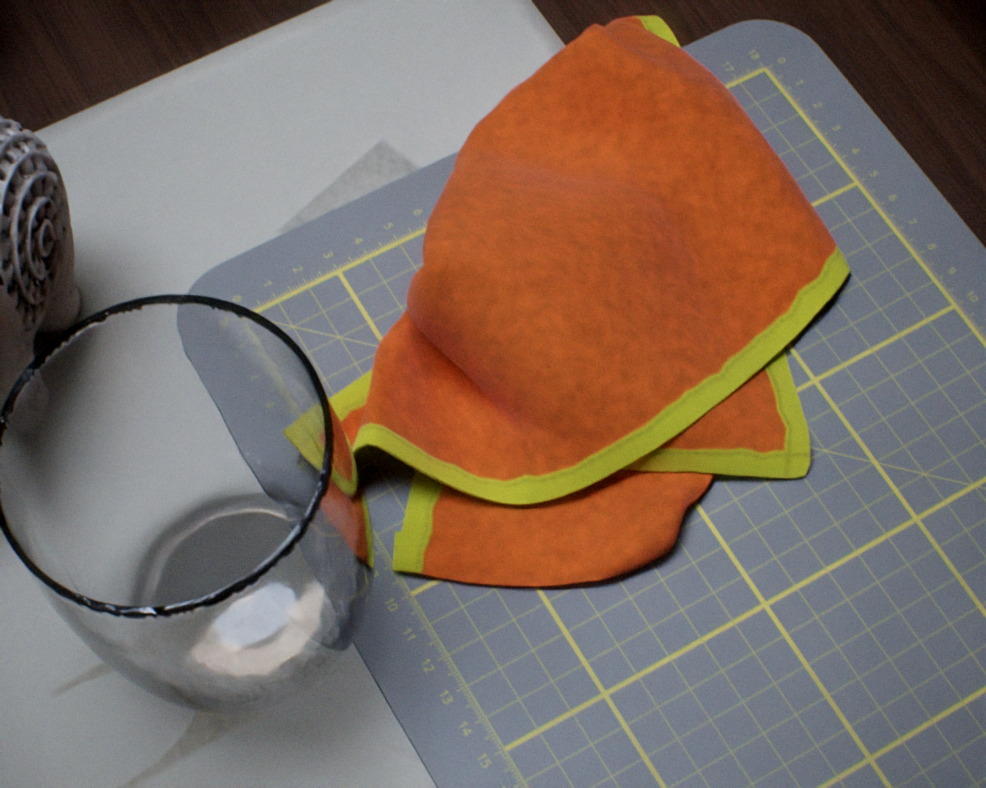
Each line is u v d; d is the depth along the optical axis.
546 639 0.491
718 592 0.497
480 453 0.511
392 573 0.500
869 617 0.493
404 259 0.546
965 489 0.510
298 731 0.483
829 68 0.578
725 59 0.580
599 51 0.541
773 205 0.536
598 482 0.507
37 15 0.595
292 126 0.573
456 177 0.524
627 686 0.485
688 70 0.551
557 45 0.587
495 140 0.548
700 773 0.473
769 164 0.539
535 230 0.503
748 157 0.538
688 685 0.485
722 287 0.529
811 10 0.594
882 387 0.525
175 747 0.481
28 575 0.504
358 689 0.488
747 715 0.481
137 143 0.571
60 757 0.479
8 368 0.486
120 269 0.549
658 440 0.499
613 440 0.498
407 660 0.488
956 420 0.520
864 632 0.491
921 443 0.517
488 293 0.490
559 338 0.493
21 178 0.476
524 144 0.547
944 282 0.541
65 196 0.505
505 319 0.491
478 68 0.583
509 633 0.492
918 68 0.583
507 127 0.550
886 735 0.478
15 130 0.484
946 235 0.549
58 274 0.507
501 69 0.582
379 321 0.536
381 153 0.568
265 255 0.547
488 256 0.492
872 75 0.581
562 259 0.501
